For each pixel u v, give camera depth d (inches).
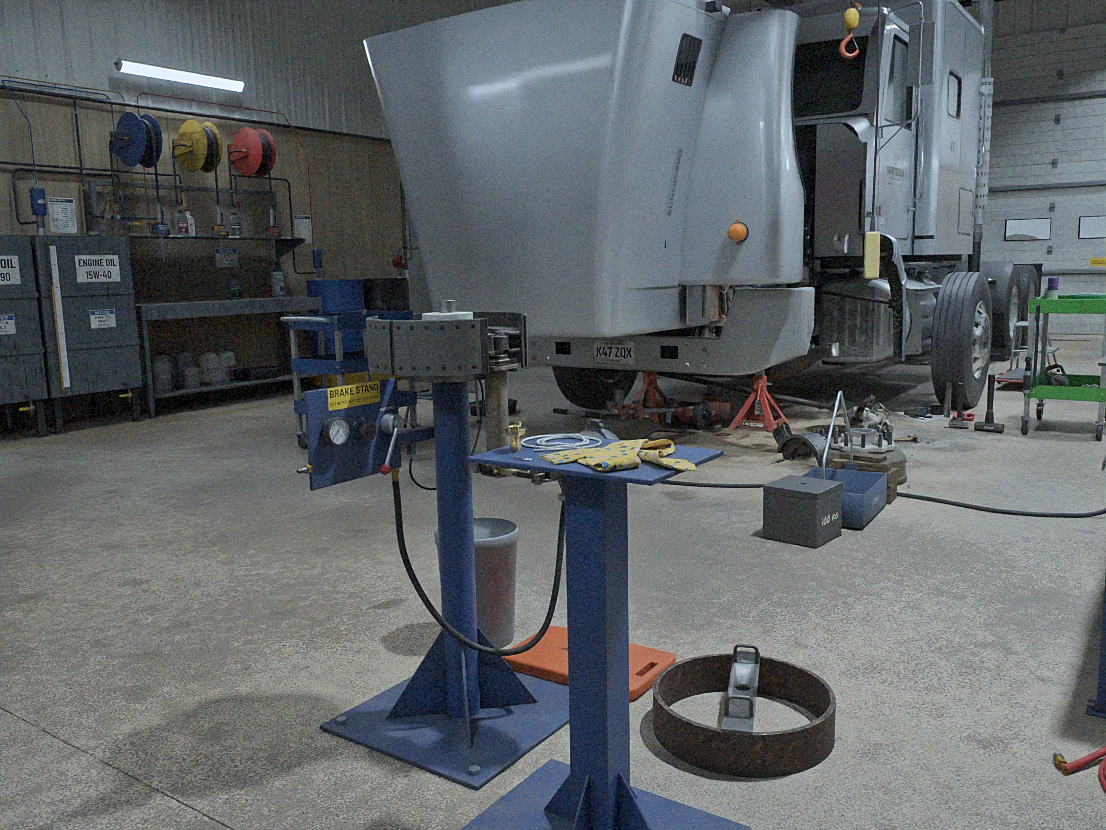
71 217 297.72
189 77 321.56
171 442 254.48
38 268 263.16
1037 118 528.71
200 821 77.70
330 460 81.28
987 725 90.65
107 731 93.45
